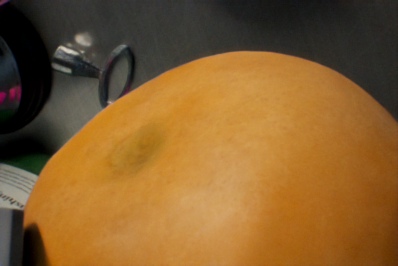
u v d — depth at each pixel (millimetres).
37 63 440
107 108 127
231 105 109
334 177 101
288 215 98
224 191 101
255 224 98
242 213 99
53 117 461
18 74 430
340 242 98
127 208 105
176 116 114
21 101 443
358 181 102
